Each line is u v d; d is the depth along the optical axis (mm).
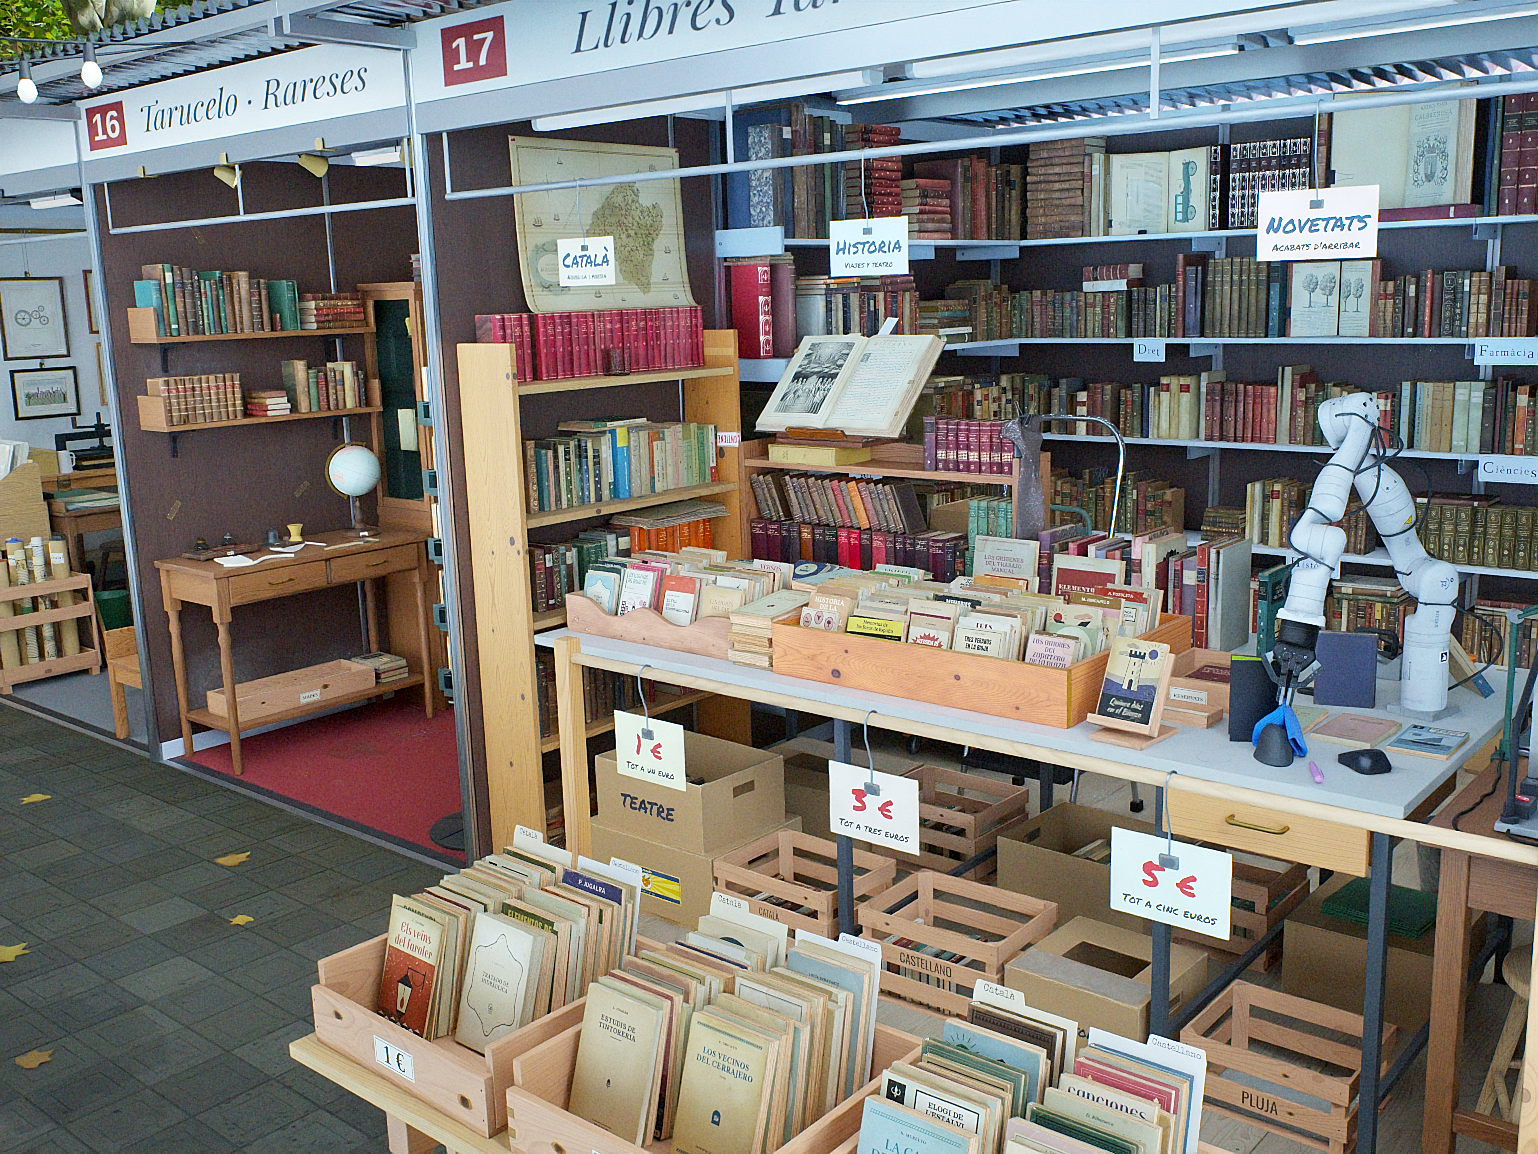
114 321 5432
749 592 3908
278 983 3842
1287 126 5414
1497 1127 2689
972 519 4278
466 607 4321
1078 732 3155
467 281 4201
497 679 4330
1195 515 5911
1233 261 5397
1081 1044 3271
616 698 4581
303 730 6101
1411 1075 3235
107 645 5990
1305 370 5463
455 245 4156
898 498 4459
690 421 4932
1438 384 5003
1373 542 5344
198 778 5531
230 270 5763
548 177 4385
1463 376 5165
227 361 5793
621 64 3477
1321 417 3060
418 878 4508
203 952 4041
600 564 4261
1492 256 5031
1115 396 5863
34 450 8798
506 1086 1848
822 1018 1777
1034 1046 1634
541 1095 1824
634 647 4031
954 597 3598
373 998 2146
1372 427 3009
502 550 4211
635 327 4577
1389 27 3955
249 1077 3378
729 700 5036
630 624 4079
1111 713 3092
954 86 4857
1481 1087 3179
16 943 4133
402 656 6472
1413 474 5332
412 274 6417
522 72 3704
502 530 4196
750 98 3617
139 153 5011
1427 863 3944
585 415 4605
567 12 3564
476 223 4205
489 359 4104
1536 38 3971
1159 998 3116
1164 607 3849
